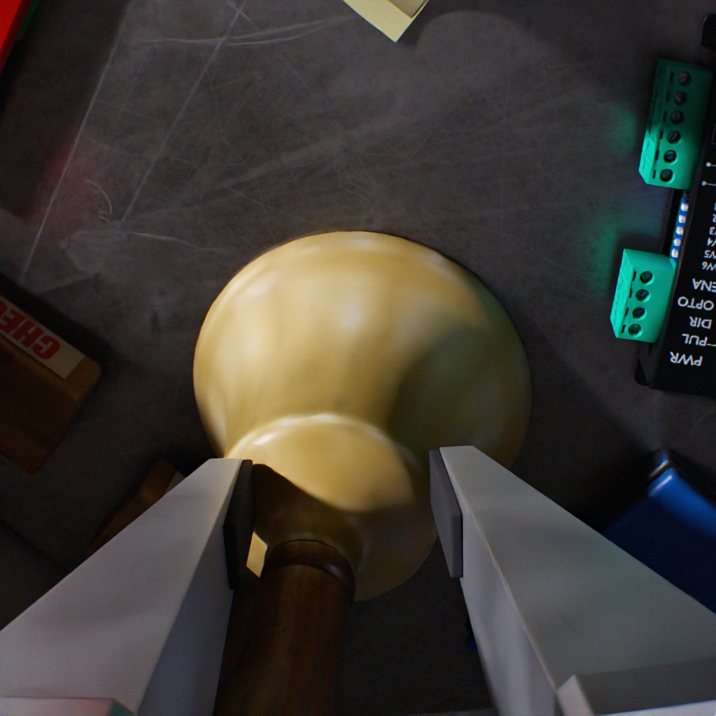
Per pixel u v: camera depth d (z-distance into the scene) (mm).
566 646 85
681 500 210
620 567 105
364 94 192
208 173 204
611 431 220
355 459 167
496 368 206
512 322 211
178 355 226
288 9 186
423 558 178
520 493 138
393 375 184
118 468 243
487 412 204
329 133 197
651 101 178
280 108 196
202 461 239
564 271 204
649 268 183
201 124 199
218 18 188
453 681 263
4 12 183
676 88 167
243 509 150
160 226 211
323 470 167
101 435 239
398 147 197
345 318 193
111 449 241
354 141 197
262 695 120
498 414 208
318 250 203
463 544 140
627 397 216
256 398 184
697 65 173
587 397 217
